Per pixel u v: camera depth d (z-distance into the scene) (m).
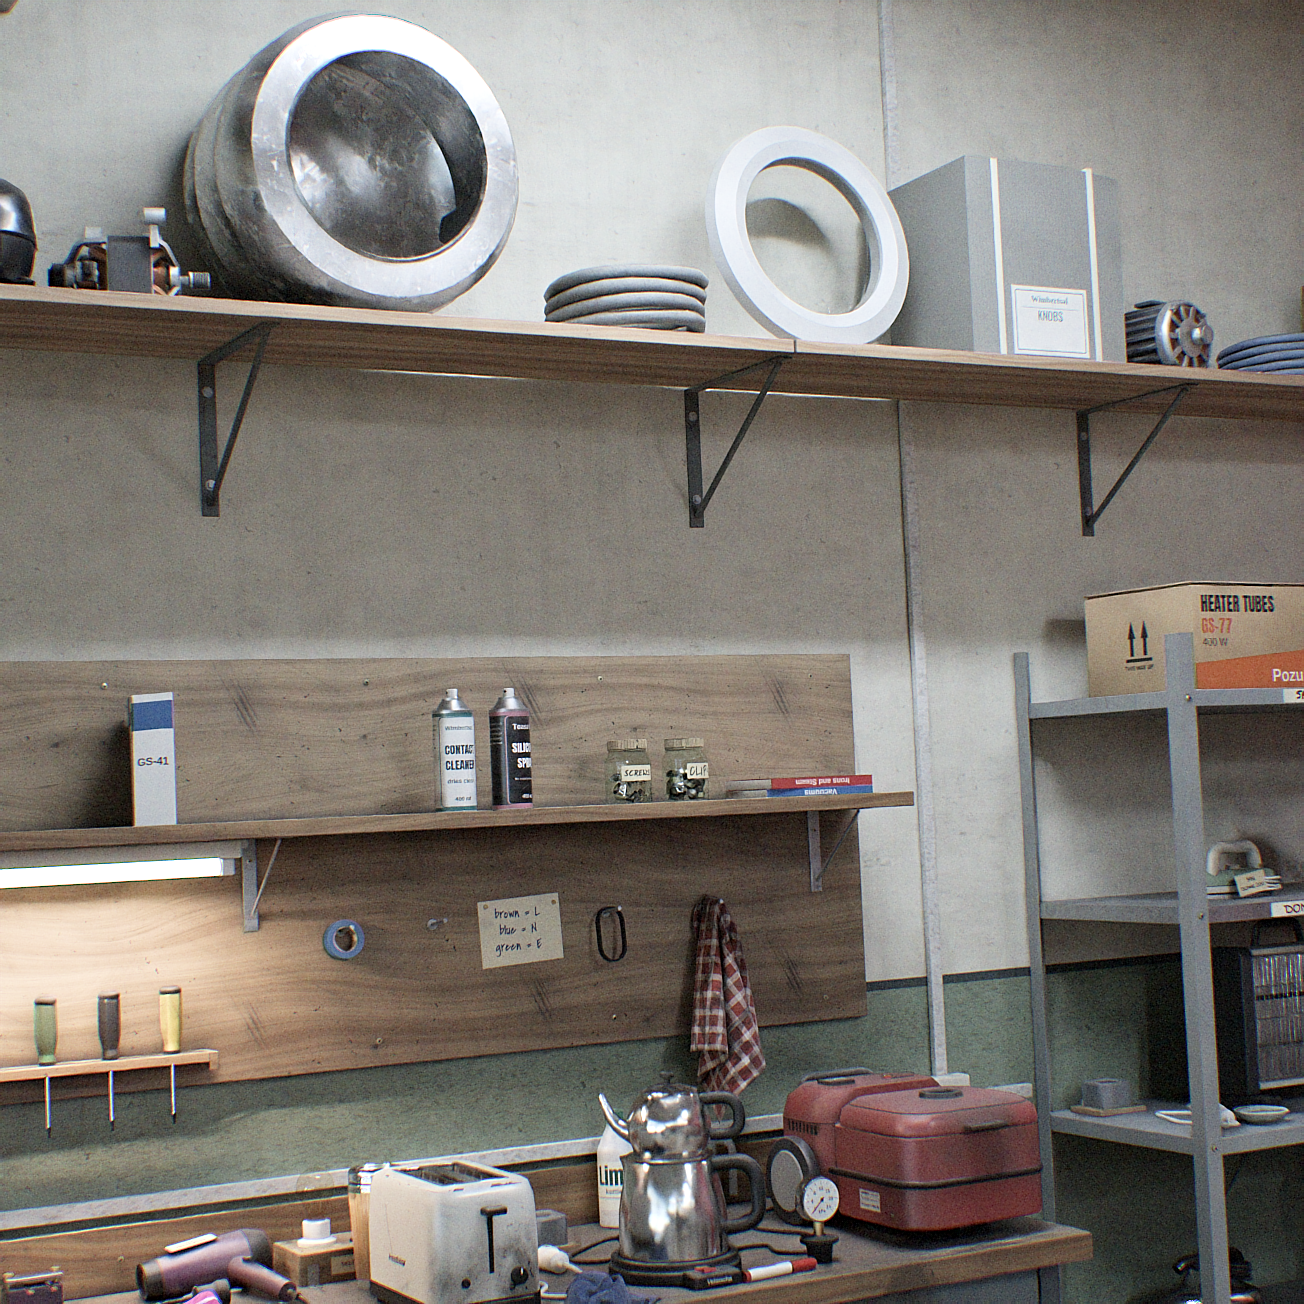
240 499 3.601
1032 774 4.320
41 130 3.490
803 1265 3.327
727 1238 3.349
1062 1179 4.291
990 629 4.307
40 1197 3.367
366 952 3.621
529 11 3.923
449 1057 3.677
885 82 4.264
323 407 3.682
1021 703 4.302
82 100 3.525
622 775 3.718
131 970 3.435
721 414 4.051
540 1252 3.413
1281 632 4.160
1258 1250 4.515
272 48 3.345
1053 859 4.339
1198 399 4.362
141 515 3.521
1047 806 4.342
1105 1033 4.368
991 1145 3.501
